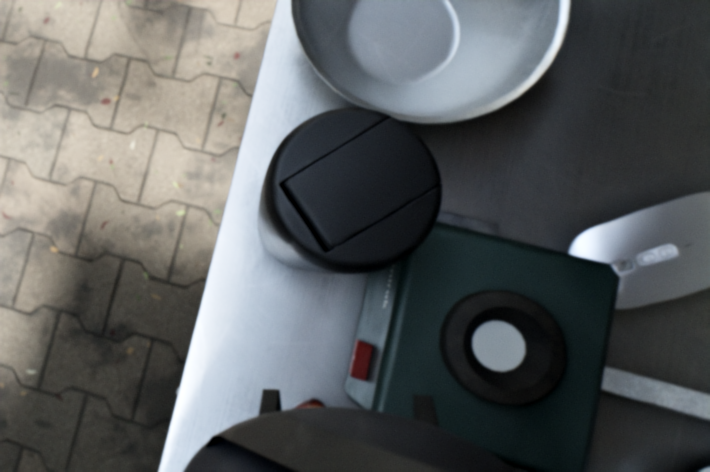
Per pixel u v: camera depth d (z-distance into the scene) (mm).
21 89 1496
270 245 411
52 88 1484
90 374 1356
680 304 436
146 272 1374
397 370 375
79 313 1382
